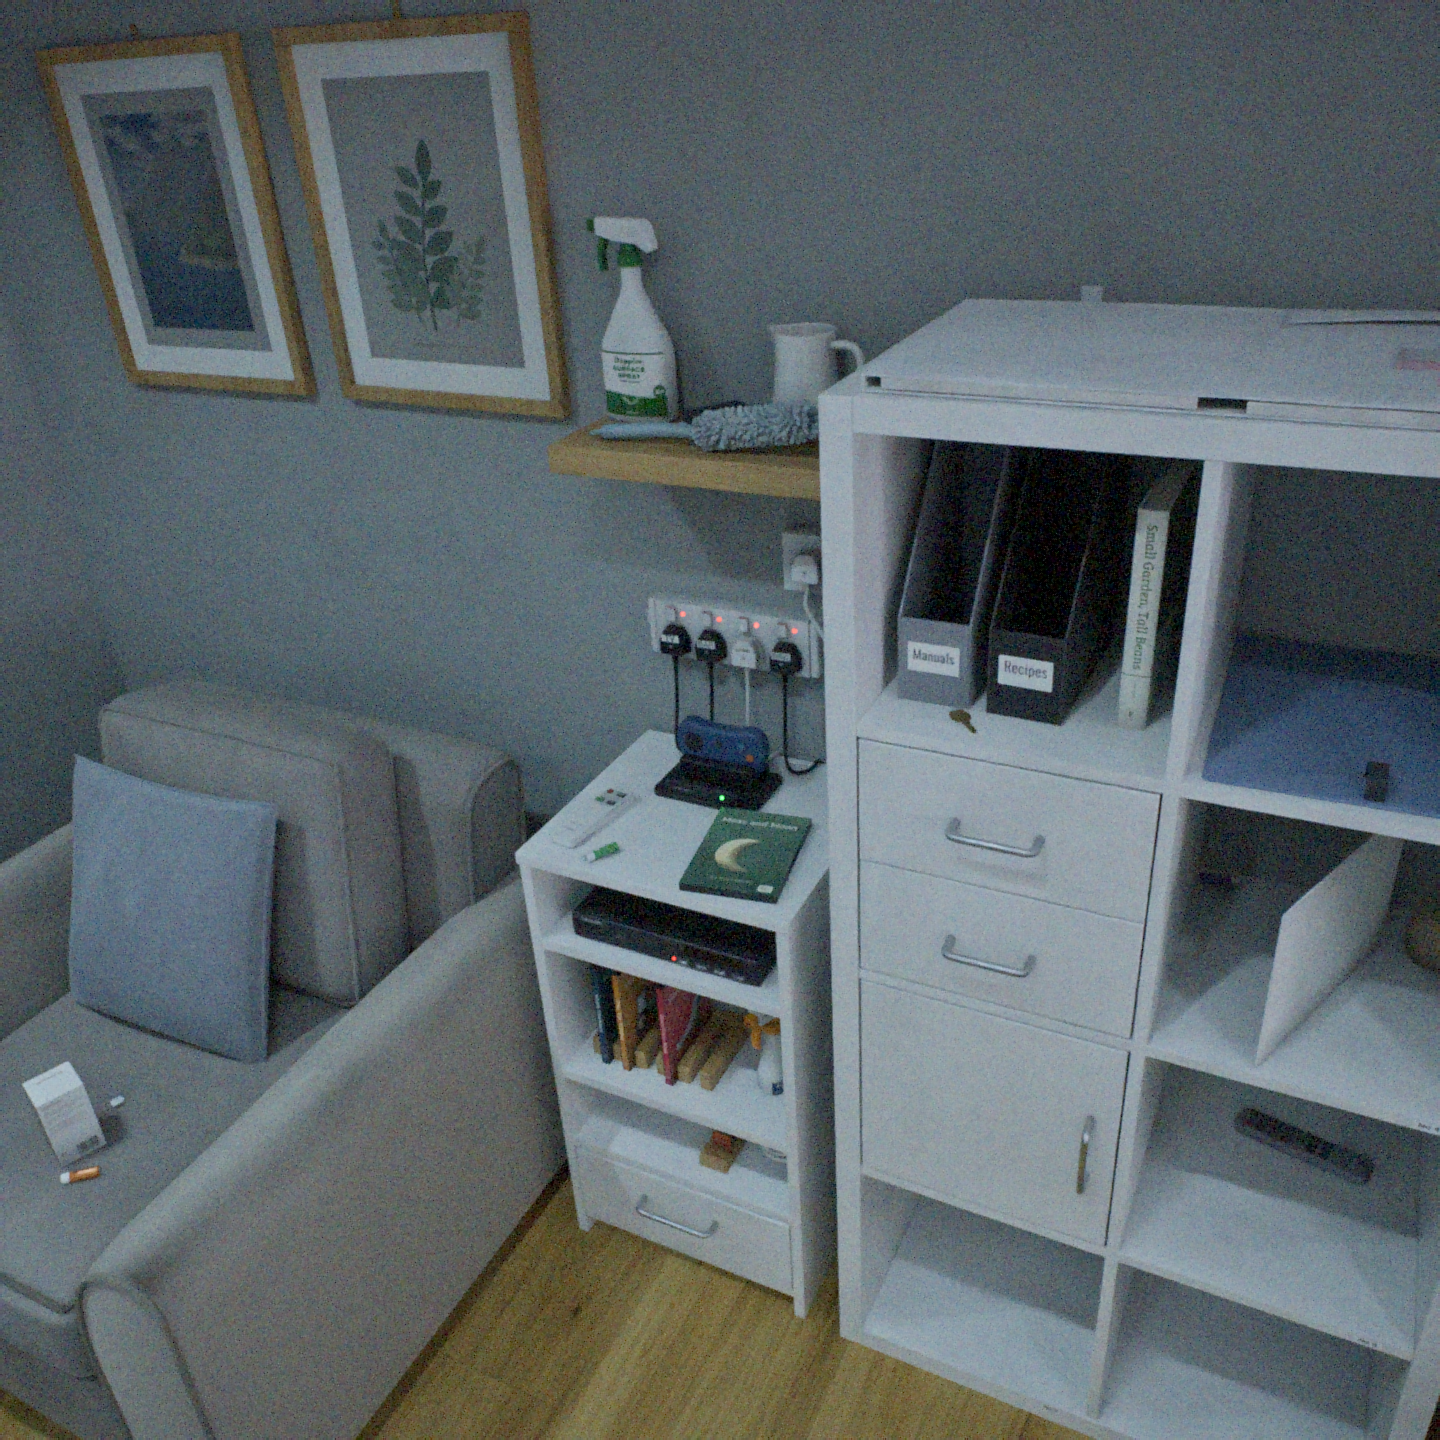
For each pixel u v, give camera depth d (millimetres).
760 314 1693
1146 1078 1536
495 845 2029
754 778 1881
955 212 1521
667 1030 1886
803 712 1958
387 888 1980
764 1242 1948
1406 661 1474
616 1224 2116
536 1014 2033
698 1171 1982
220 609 2489
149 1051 1954
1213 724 1382
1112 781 1316
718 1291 2046
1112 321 1353
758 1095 1913
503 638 2177
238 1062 1920
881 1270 1980
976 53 1432
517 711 2242
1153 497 1307
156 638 2627
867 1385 1889
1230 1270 1584
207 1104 1848
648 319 1700
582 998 2006
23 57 2077
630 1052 1960
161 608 2573
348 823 1894
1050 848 1387
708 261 1693
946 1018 1567
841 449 1284
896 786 1443
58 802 2656
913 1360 1906
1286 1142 1733
